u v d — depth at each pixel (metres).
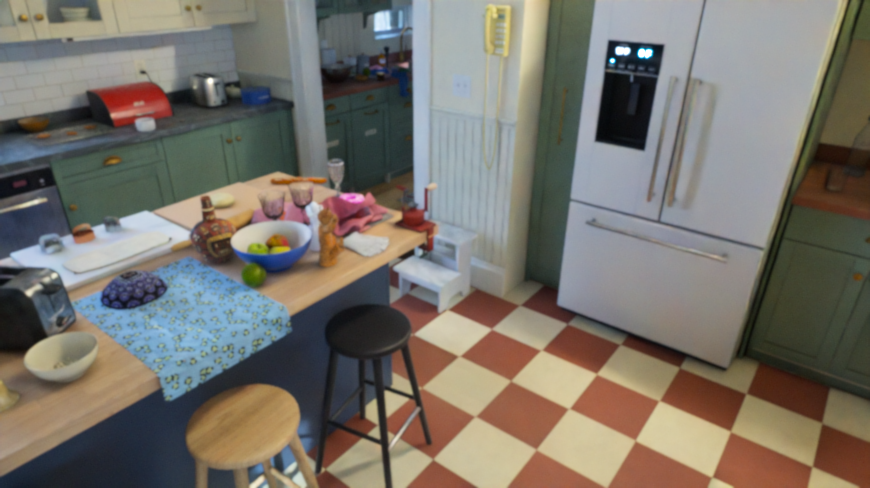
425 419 2.275
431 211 3.505
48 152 2.872
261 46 3.954
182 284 1.713
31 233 2.900
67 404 1.250
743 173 2.349
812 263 2.497
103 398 1.268
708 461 2.279
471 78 2.983
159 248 1.884
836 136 2.767
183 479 1.831
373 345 1.903
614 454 2.309
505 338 3.014
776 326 2.690
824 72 2.212
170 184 3.437
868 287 2.391
